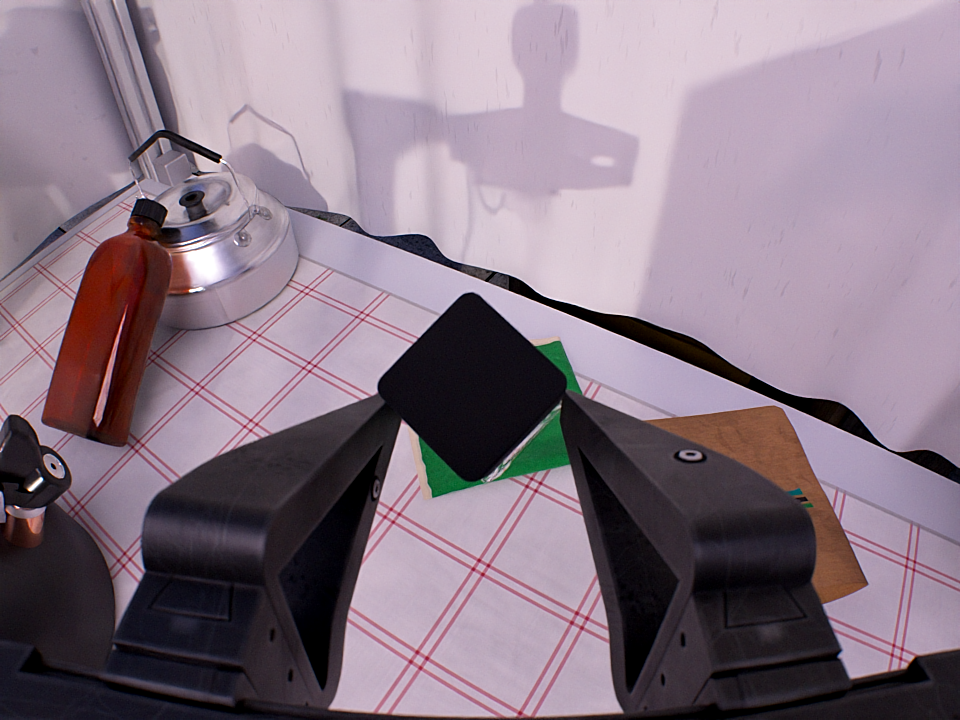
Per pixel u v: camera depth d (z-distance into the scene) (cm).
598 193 43.5
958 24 22.3
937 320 33.9
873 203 31.5
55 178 62.2
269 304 53.4
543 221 48.2
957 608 31.6
